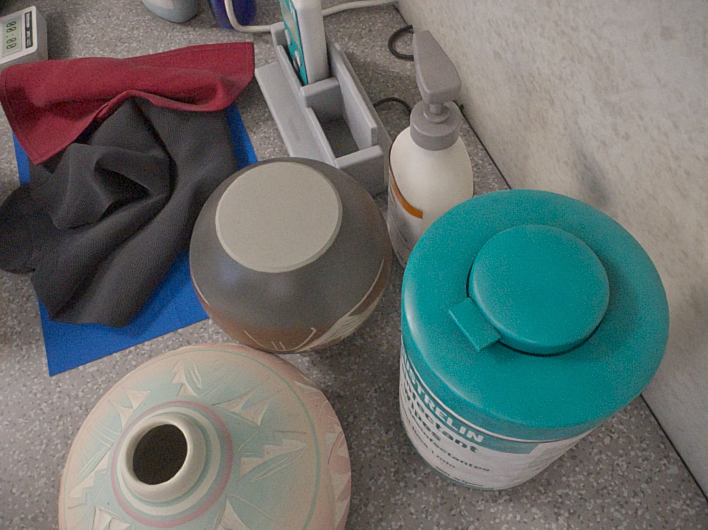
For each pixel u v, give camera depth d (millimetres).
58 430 453
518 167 504
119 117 550
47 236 530
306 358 468
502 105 492
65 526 345
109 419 350
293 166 390
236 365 373
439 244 284
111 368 473
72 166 512
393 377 457
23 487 435
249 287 365
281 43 572
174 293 500
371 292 393
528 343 249
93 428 357
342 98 535
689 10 278
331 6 650
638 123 340
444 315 267
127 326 488
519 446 283
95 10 668
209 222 381
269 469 330
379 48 617
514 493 415
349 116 533
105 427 348
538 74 422
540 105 435
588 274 258
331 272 367
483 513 410
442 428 313
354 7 639
